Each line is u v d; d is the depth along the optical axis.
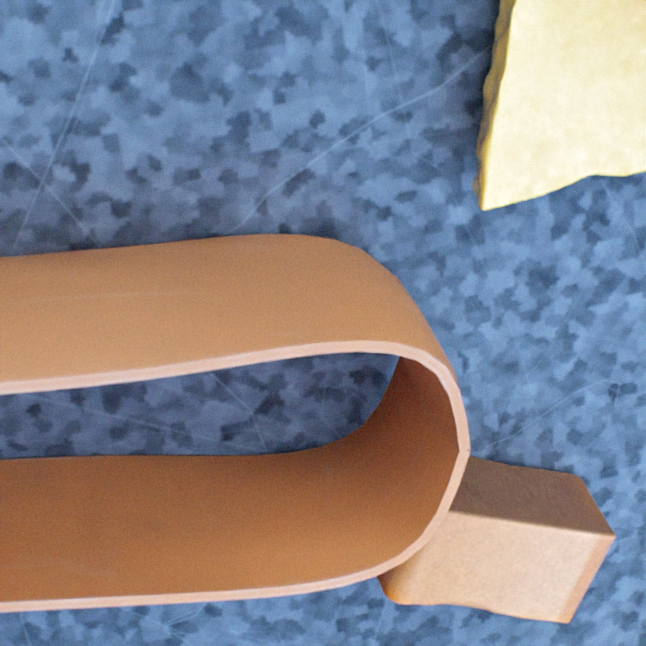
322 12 0.171
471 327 0.195
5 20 0.163
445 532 0.189
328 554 0.176
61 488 0.185
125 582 0.169
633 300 0.199
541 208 0.189
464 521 0.189
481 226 0.189
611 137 0.175
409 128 0.180
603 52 0.170
